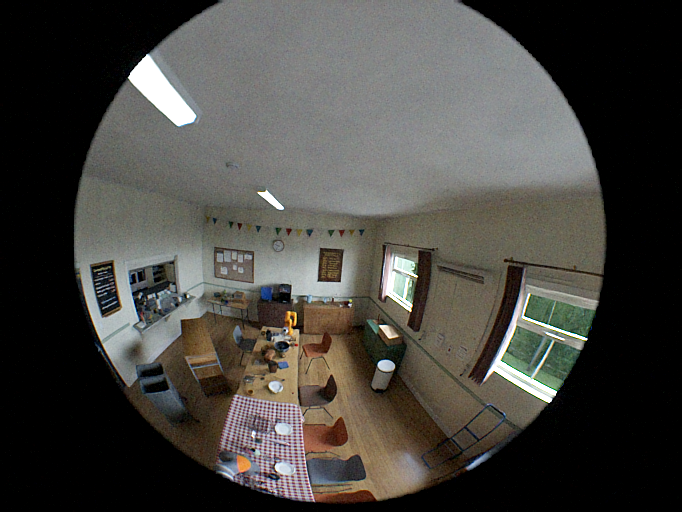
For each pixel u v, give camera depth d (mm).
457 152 667
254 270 3946
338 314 3914
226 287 3773
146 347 920
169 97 179
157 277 4088
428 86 321
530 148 311
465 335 1369
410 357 2269
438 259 2142
